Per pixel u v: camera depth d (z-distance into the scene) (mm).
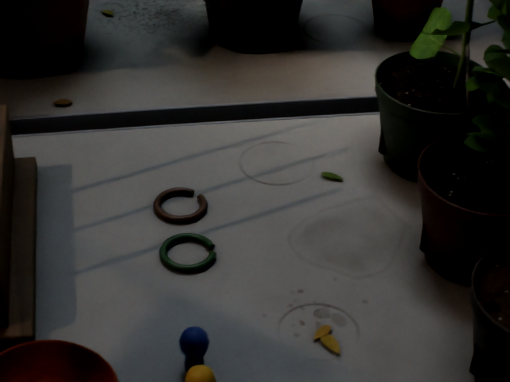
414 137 1084
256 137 1189
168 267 1008
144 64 1312
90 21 1402
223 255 1025
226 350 922
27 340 902
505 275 869
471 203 948
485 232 939
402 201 1101
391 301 978
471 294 849
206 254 1025
